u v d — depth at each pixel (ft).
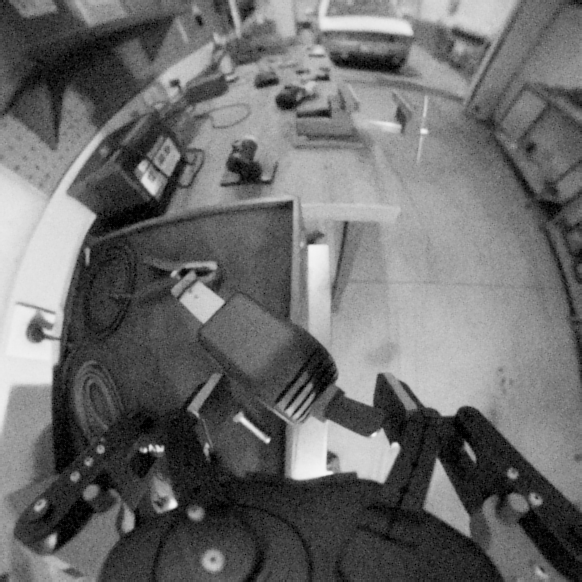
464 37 5.167
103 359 0.792
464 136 4.912
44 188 0.607
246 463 0.613
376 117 1.040
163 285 0.767
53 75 0.357
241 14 1.869
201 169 1.288
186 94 1.781
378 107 5.657
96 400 0.740
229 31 2.089
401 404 0.240
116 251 0.932
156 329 0.788
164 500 0.397
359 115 1.057
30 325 0.561
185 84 1.560
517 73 2.741
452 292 3.632
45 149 0.533
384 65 7.713
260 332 0.359
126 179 0.810
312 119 1.057
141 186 0.931
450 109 5.571
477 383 3.043
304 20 9.243
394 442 0.236
